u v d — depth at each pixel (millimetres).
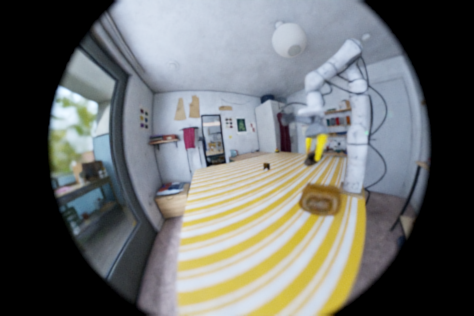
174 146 1368
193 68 906
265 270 89
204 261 114
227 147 1842
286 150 1763
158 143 1161
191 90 1442
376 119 449
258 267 99
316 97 233
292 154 1211
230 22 370
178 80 1049
